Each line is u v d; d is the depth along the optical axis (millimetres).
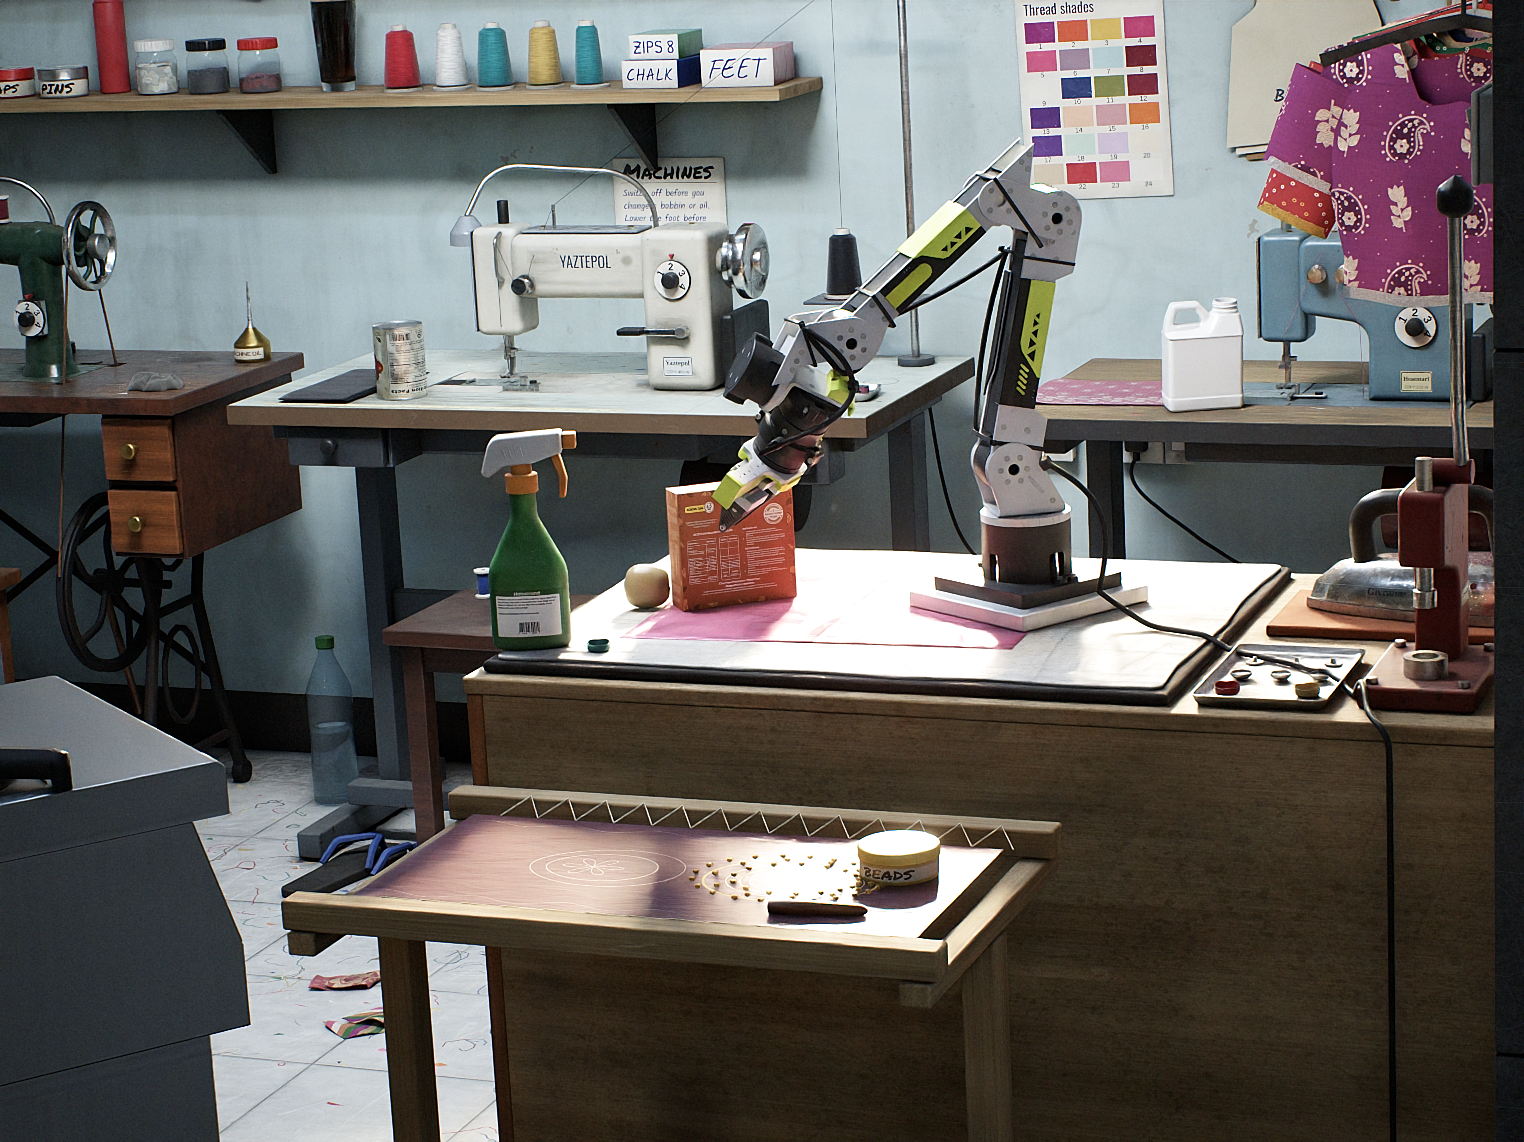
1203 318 4938
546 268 5386
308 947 3094
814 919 3010
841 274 5462
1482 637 3441
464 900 3112
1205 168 5417
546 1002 3581
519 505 3530
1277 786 3238
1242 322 5452
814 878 3121
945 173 5573
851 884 3085
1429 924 3216
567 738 3500
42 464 6326
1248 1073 3315
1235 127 5372
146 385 5596
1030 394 3557
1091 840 3319
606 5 5718
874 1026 3449
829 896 3070
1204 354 4935
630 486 5905
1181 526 5508
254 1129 4497
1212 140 5403
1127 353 5532
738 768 3438
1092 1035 3366
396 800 5643
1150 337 5512
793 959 2925
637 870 3172
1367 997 3254
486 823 3340
